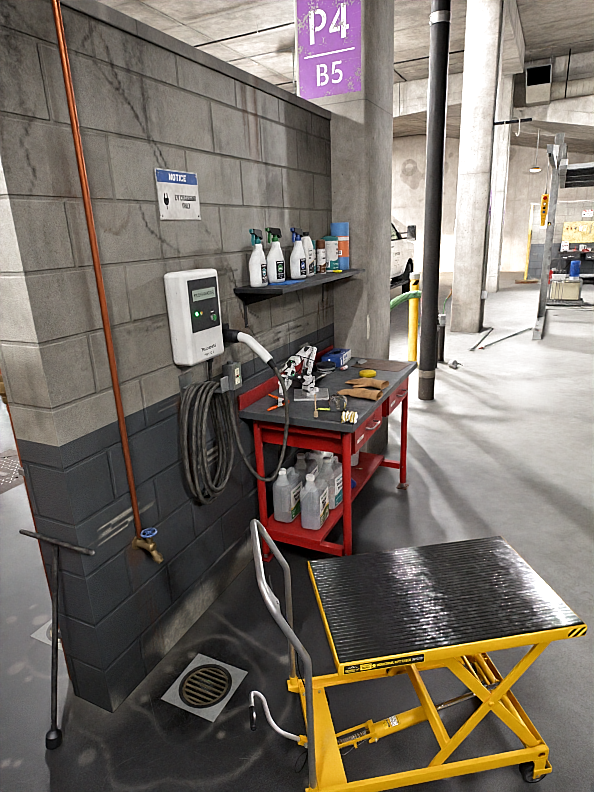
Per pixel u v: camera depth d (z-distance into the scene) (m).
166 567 2.157
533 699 1.933
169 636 2.224
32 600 2.588
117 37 1.652
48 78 1.450
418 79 13.207
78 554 1.736
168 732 1.867
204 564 2.412
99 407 1.740
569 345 7.364
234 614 2.432
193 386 2.085
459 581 1.626
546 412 4.826
